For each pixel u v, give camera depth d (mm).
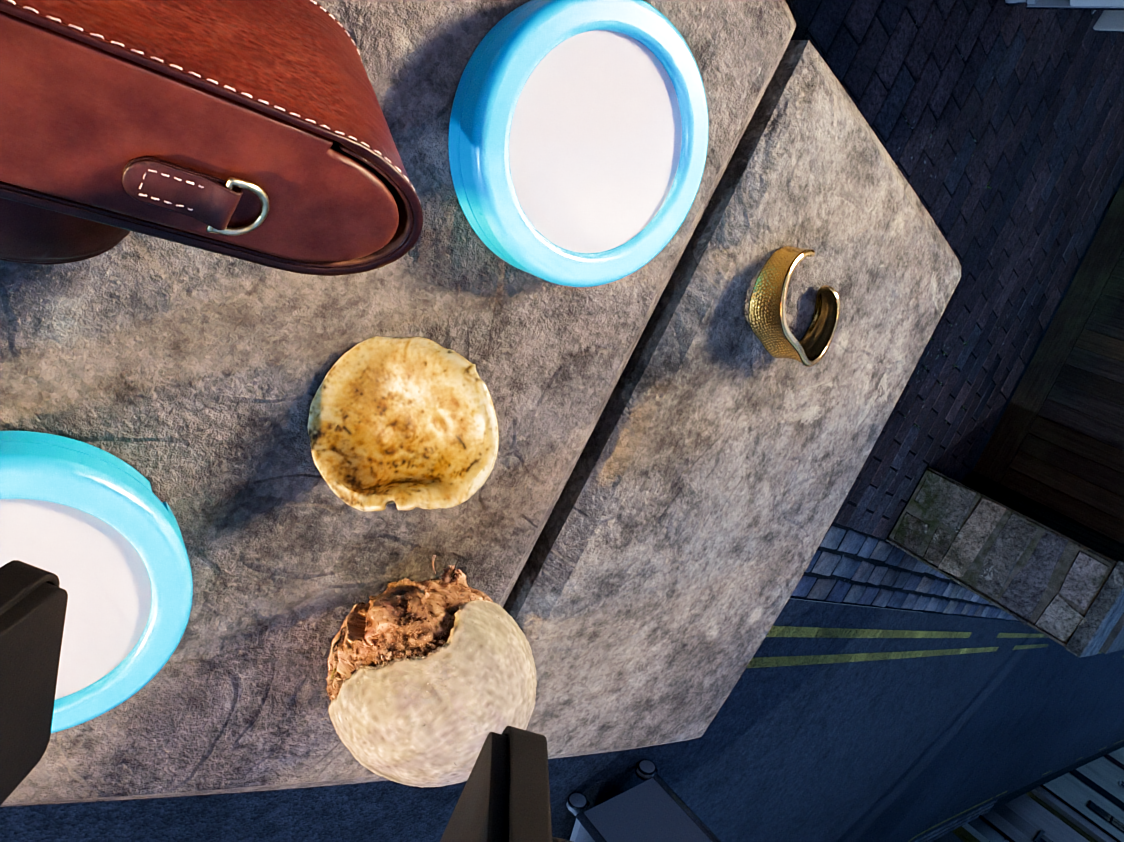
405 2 186
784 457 408
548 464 300
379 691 218
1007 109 2212
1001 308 2851
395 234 150
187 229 124
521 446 287
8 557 172
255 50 122
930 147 2019
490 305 249
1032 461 3240
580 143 222
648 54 221
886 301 408
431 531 278
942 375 2742
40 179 104
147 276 179
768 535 440
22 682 74
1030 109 2312
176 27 108
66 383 178
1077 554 2540
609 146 229
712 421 354
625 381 329
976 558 2821
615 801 2404
